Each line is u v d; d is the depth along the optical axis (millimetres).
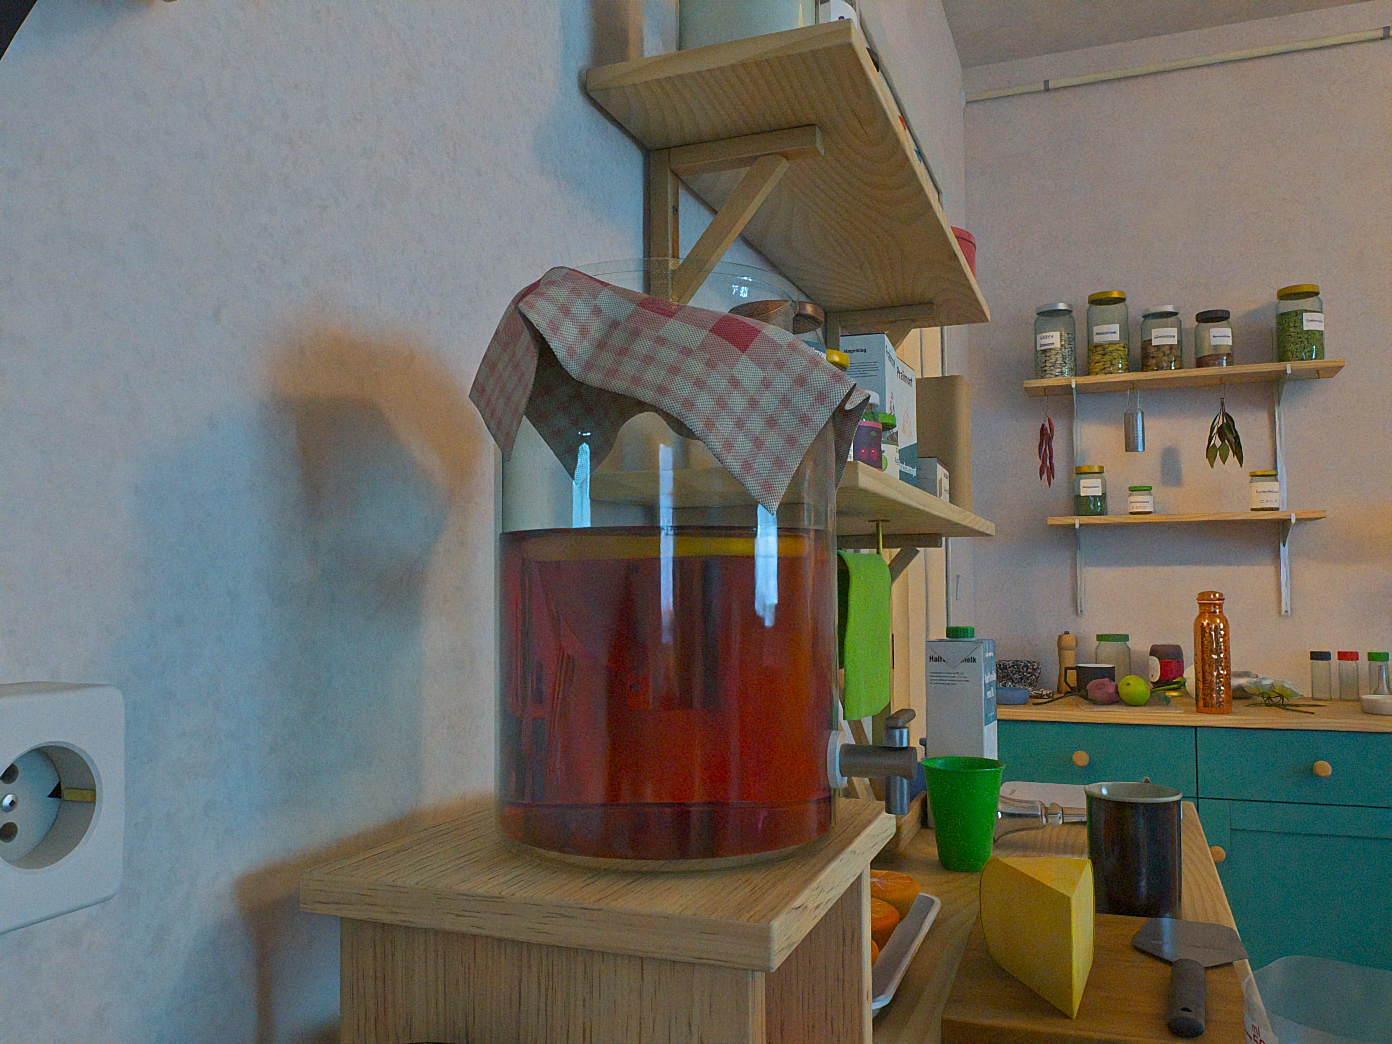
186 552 455
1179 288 2817
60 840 364
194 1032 451
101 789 368
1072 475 2893
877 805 588
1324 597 2666
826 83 792
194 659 457
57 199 402
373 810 565
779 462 460
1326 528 2671
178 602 450
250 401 491
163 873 439
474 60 674
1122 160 2881
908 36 2206
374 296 576
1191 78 2827
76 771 369
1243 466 2744
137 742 429
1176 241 2824
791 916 406
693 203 1026
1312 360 2541
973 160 3024
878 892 879
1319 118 2715
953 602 2506
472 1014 441
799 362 471
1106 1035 650
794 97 815
